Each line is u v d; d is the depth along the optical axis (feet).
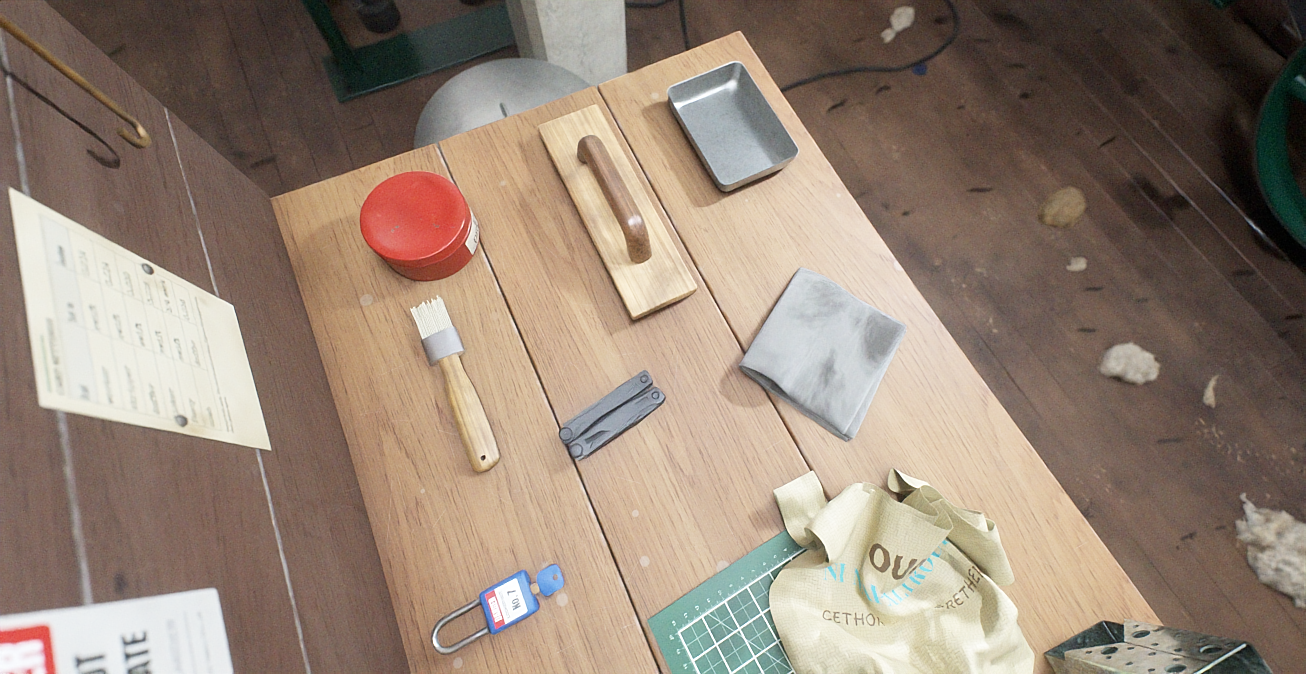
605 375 1.996
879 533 1.659
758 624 1.731
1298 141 5.962
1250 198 5.719
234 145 5.677
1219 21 6.495
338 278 2.100
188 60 6.010
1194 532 4.643
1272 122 5.160
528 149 2.318
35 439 0.896
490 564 1.779
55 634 0.733
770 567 1.785
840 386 1.981
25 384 0.920
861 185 5.701
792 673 1.691
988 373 5.051
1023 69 6.233
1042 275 5.394
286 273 2.027
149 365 1.188
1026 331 5.196
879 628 1.727
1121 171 5.805
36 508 0.852
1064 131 5.964
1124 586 1.807
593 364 2.009
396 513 1.825
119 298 1.193
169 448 1.146
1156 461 4.825
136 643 0.830
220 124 5.755
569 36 4.313
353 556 1.627
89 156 1.314
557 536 1.810
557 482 1.866
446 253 1.983
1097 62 6.276
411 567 1.772
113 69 1.574
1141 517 4.670
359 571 1.625
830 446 1.928
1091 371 5.079
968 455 1.930
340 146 5.709
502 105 3.415
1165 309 5.299
